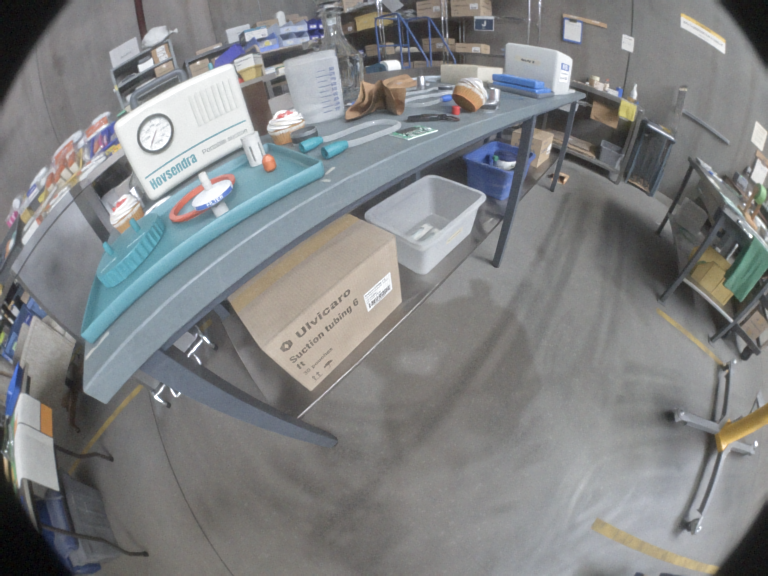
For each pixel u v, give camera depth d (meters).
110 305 0.136
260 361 0.718
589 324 0.999
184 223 0.228
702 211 0.880
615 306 1.036
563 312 1.062
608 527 0.418
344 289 0.557
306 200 0.221
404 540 0.561
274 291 0.528
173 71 0.242
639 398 0.716
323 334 0.574
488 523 0.567
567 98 0.750
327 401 0.912
